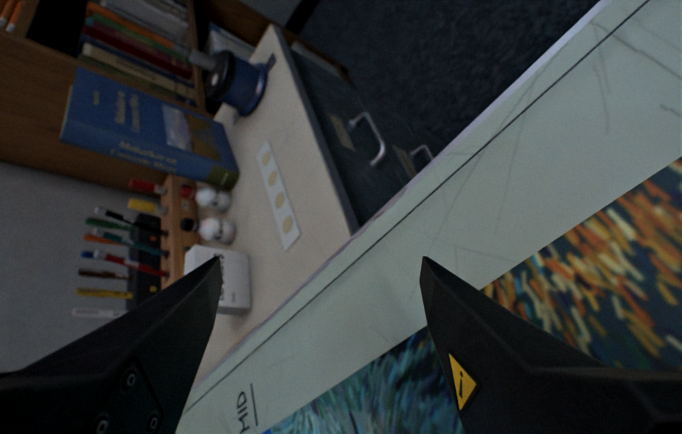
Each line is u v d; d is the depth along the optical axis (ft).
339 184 1.459
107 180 3.123
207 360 1.858
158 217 2.759
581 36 0.531
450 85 4.681
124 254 2.932
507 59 4.162
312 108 1.872
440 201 0.650
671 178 0.417
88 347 0.249
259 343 0.967
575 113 0.515
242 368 1.001
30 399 0.177
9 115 2.522
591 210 0.476
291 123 1.747
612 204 0.453
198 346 0.349
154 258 2.531
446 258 0.617
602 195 0.470
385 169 1.972
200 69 3.339
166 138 1.876
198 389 1.160
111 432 0.236
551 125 0.536
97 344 0.253
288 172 1.673
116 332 0.266
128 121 1.794
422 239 0.661
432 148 2.834
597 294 0.445
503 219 0.559
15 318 2.253
